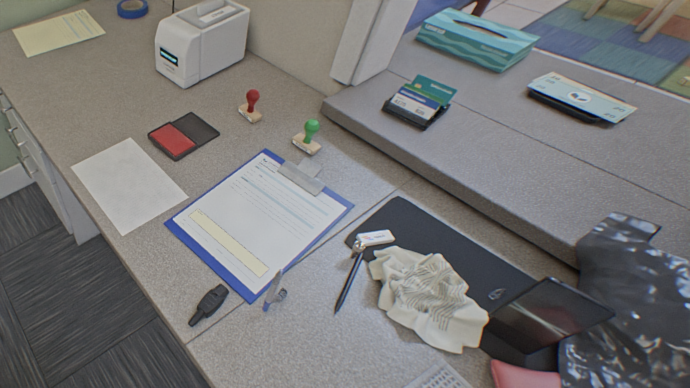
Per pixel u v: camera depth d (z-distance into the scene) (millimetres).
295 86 1063
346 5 872
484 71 952
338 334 629
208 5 1029
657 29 2228
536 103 864
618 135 786
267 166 871
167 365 1315
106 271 1565
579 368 546
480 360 590
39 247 1662
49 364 1343
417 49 1033
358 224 762
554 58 964
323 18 935
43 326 1434
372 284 680
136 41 1278
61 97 1104
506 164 757
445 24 1011
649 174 720
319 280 691
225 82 1096
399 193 804
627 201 686
